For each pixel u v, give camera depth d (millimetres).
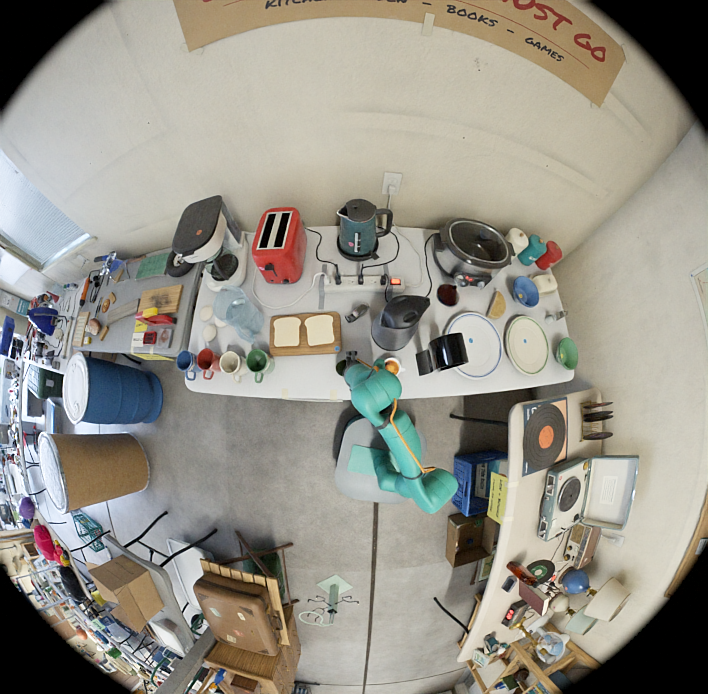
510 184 700
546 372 806
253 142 590
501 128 470
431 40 239
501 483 748
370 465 1122
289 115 508
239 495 1327
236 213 932
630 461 399
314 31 235
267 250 747
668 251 291
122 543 1042
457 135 549
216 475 1362
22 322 1075
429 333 860
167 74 236
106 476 866
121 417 1068
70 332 894
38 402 1277
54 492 432
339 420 1479
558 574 473
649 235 388
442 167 699
